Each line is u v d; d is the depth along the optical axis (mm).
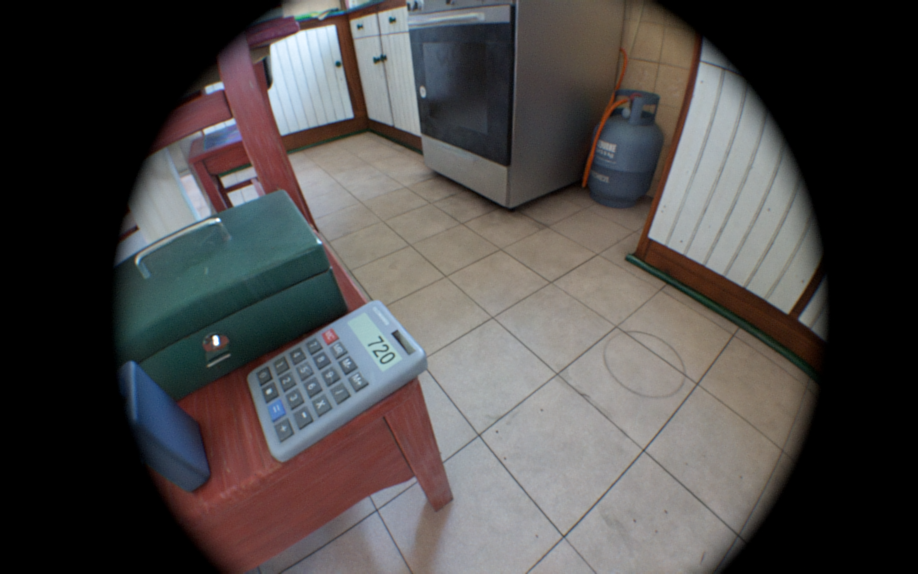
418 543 550
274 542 312
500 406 745
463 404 753
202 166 947
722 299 910
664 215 933
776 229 687
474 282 1075
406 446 357
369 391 252
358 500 374
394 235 1314
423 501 604
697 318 915
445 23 1080
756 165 661
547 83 1096
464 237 1281
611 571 498
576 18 995
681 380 768
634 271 1085
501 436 694
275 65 1858
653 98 1100
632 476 615
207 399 268
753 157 659
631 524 551
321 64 2013
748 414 684
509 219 1370
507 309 976
